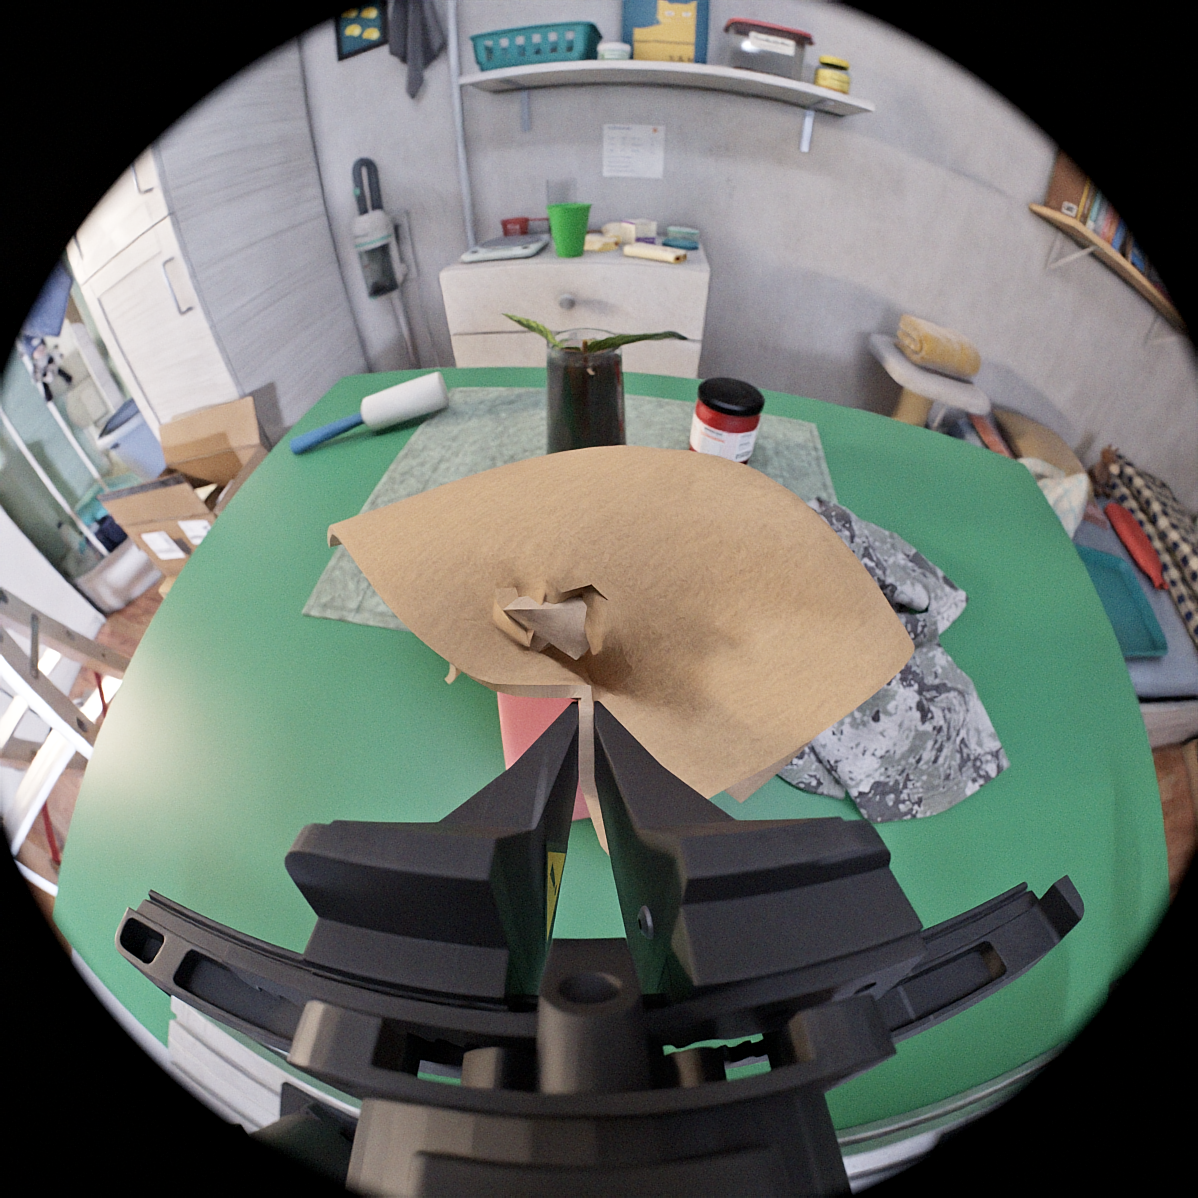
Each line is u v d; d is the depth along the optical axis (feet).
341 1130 0.298
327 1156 0.218
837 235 2.500
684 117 1.953
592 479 0.427
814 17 0.982
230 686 0.968
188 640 1.044
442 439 1.544
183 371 2.195
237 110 1.071
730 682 0.396
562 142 2.213
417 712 0.962
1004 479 1.571
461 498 0.448
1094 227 1.138
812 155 1.999
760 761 0.394
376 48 1.307
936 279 2.507
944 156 1.596
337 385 1.925
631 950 0.250
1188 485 2.587
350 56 1.300
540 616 0.378
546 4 1.166
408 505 0.494
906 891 0.703
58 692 1.275
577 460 0.464
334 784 0.849
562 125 2.089
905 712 0.768
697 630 0.395
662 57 1.388
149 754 0.817
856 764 0.790
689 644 0.397
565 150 2.271
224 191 1.451
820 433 1.626
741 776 0.401
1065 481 2.170
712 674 0.399
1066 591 1.183
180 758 0.829
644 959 0.214
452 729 0.942
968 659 1.031
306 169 2.036
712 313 3.337
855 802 0.813
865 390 3.613
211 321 1.915
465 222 2.679
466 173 2.328
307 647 1.050
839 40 1.094
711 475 0.420
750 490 0.411
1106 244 1.134
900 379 2.565
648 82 1.710
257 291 2.215
